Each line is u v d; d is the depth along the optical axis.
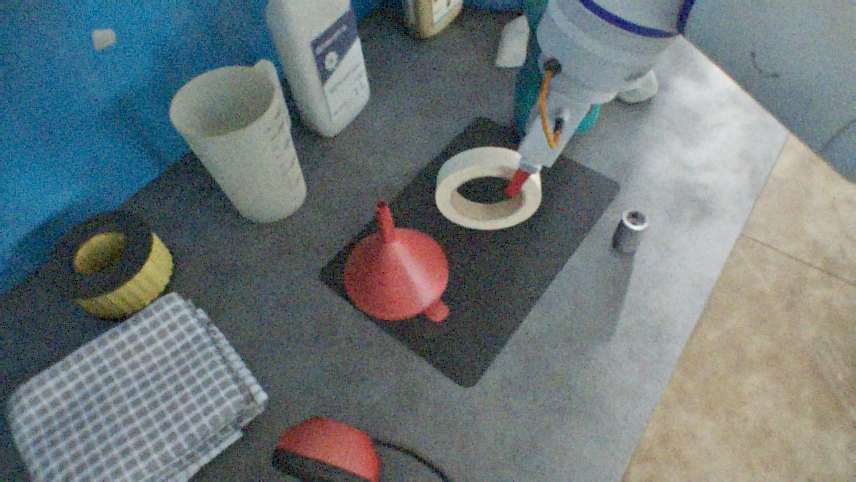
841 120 0.251
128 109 0.608
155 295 0.566
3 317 0.572
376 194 0.643
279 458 0.411
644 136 0.673
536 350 0.518
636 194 0.621
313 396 0.504
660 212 0.604
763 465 1.240
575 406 0.485
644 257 0.571
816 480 1.216
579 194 0.623
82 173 0.599
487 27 0.824
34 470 0.416
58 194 0.588
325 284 0.572
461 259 0.581
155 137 0.654
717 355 1.397
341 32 0.618
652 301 0.541
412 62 0.785
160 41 0.600
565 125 0.429
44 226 0.592
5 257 0.573
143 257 0.534
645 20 0.333
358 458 0.411
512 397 0.493
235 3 0.657
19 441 0.431
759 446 1.264
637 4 0.326
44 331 0.560
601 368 0.504
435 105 0.728
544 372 0.505
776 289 1.497
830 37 0.243
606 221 0.601
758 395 1.332
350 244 0.600
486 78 0.755
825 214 1.633
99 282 0.520
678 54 0.762
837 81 0.246
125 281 0.522
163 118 0.650
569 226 0.598
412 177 0.655
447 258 0.582
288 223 0.624
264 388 0.511
